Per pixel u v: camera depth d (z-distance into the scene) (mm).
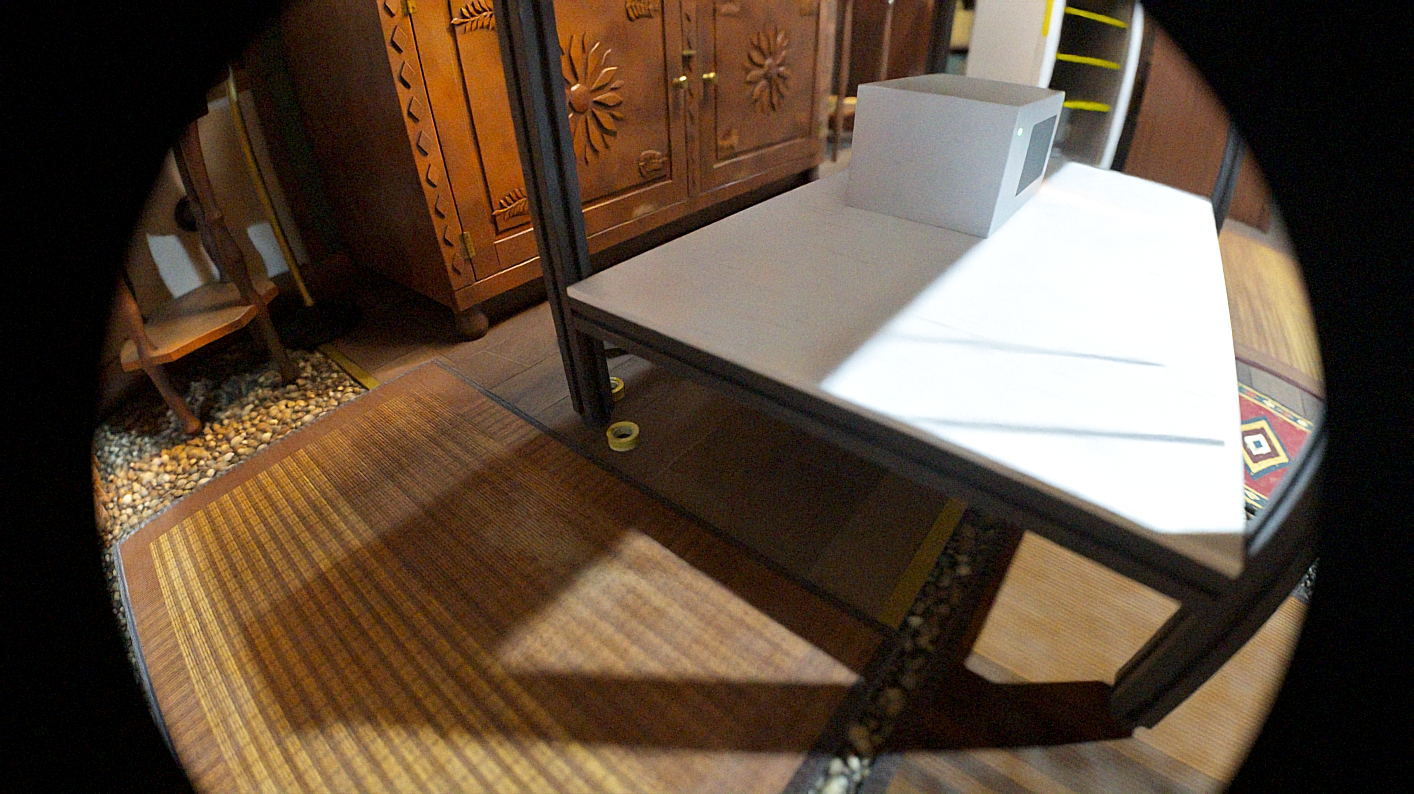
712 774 451
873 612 575
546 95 544
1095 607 560
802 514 684
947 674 513
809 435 803
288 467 762
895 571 614
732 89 1308
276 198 1059
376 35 690
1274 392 879
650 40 1055
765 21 1291
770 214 862
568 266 653
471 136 866
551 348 1012
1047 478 392
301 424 858
